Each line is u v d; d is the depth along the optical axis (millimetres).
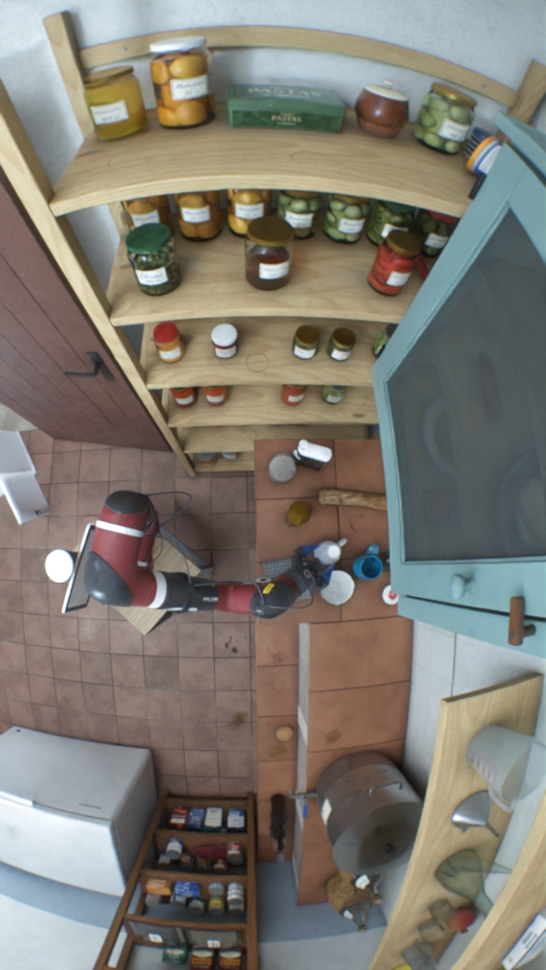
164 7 157
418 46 200
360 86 339
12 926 609
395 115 313
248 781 1873
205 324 1014
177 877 1070
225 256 692
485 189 245
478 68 198
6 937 522
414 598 631
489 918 198
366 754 1127
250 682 1971
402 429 649
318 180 355
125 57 258
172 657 1996
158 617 1435
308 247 695
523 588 304
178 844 1355
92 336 946
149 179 355
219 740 1919
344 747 1170
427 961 325
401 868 895
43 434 2193
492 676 729
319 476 1313
